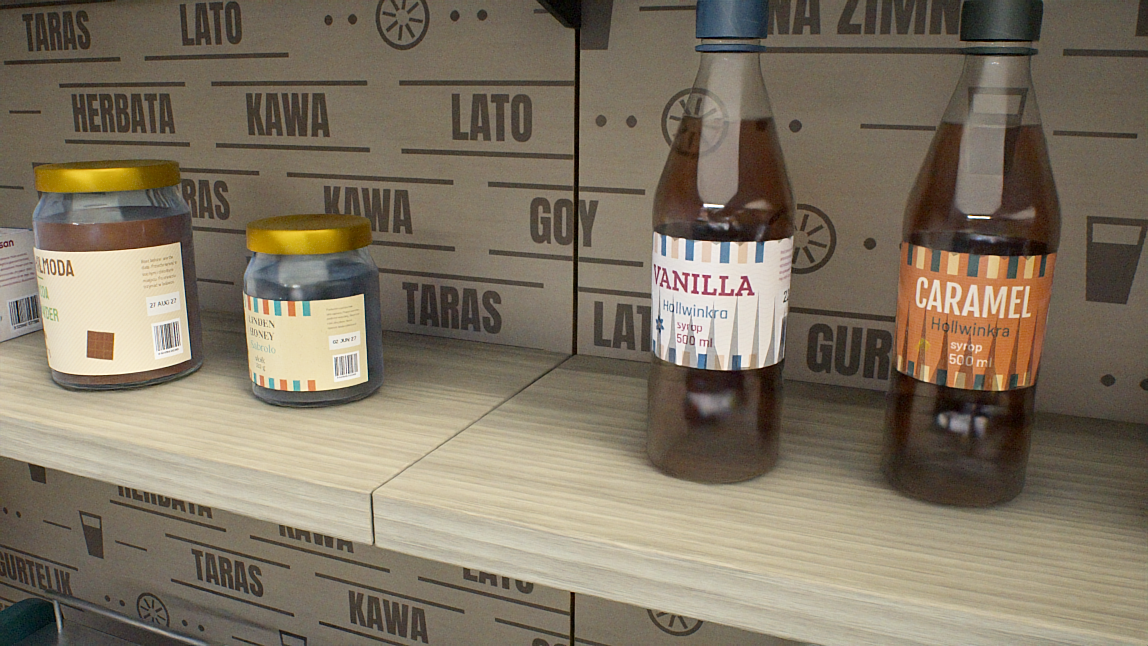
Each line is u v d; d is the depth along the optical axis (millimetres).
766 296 400
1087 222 487
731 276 393
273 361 504
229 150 699
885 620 331
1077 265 494
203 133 705
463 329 654
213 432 476
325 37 643
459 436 475
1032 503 400
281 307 495
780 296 406
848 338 551
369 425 489
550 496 406
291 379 504
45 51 751
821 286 551
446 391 544
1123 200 478
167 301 540
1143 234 478
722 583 353
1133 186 475
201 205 722
